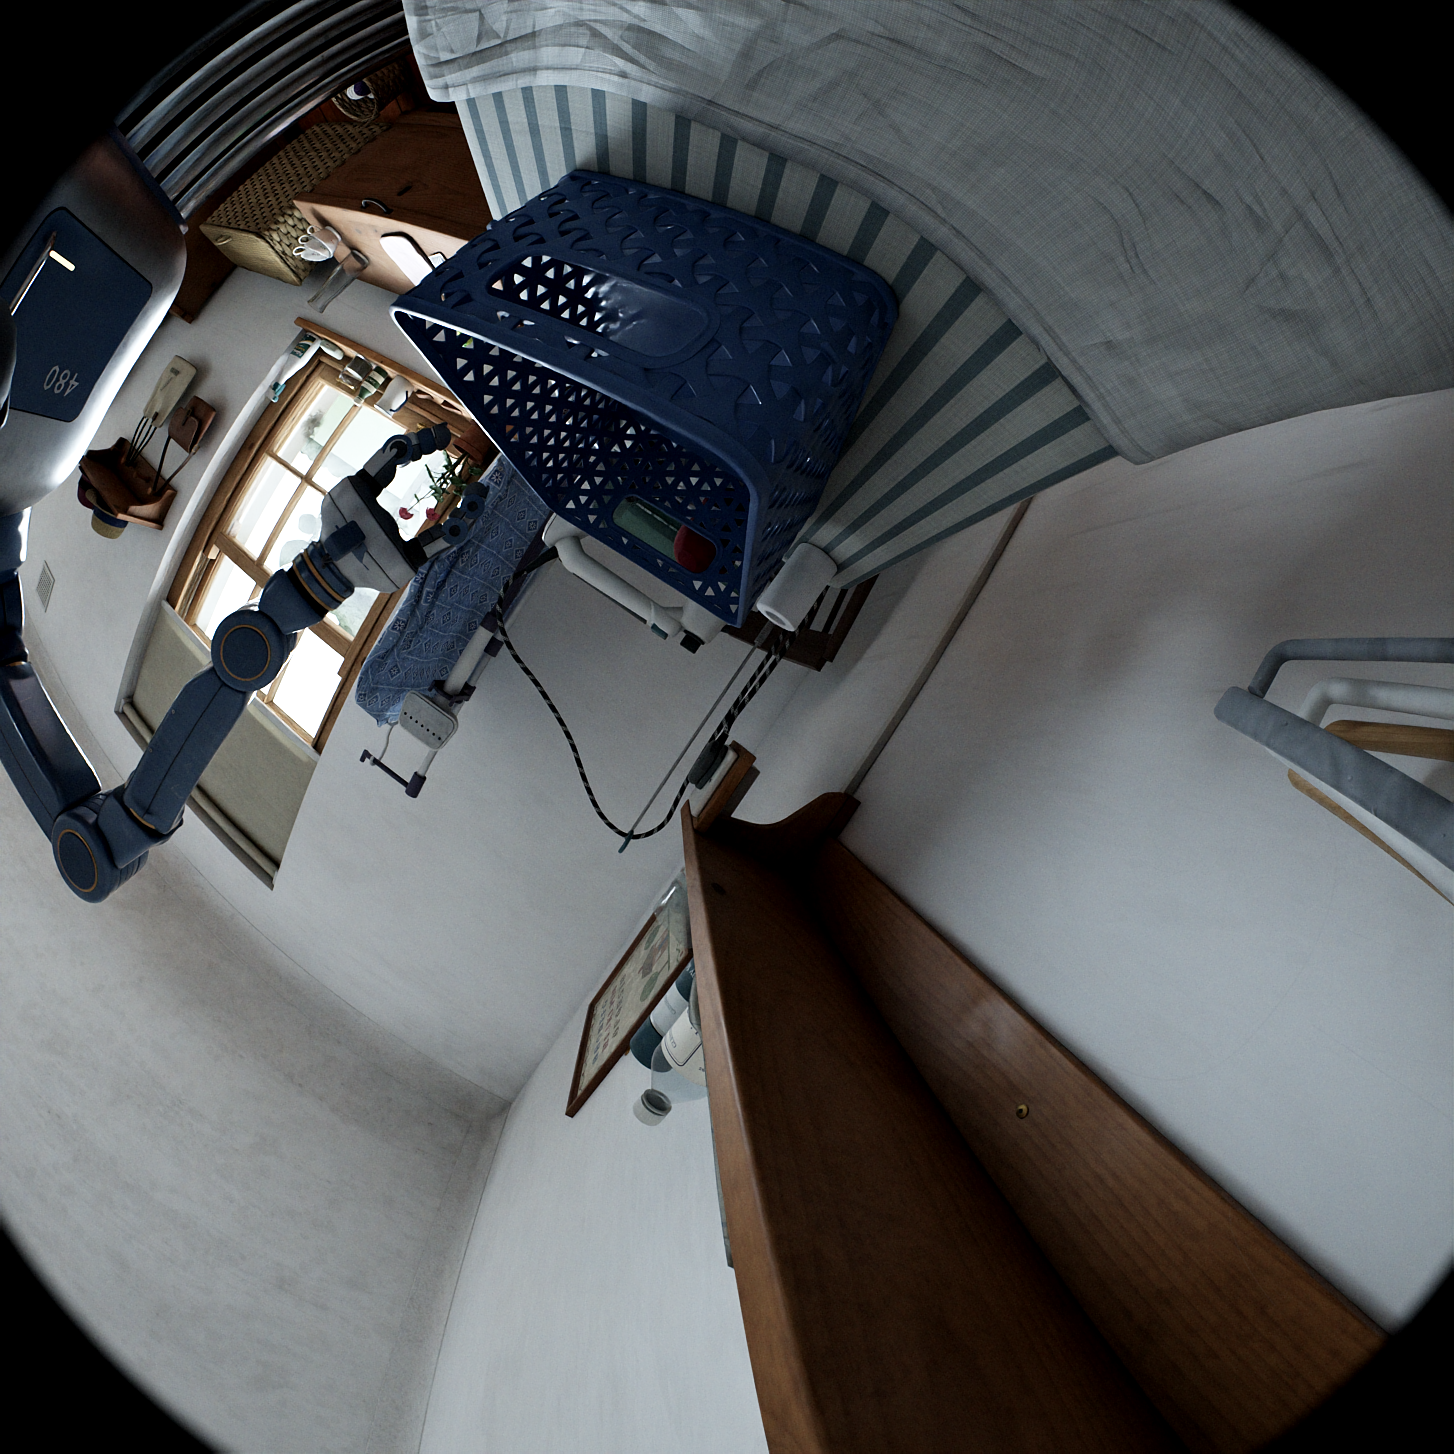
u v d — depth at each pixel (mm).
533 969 1339
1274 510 230
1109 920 241
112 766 1020
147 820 255
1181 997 173
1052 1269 119
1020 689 458
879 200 111
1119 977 213
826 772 803
